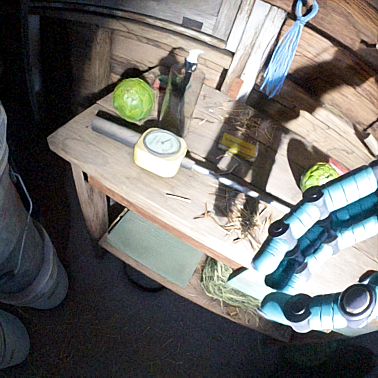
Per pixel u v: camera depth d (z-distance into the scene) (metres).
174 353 0.826
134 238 0.887
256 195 0.425
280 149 0.587
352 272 0.393
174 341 0.861
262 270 0.201
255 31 0.529
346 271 0.392
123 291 0.952
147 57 0.833
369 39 0.360
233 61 0.623
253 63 0.598
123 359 0.759
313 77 0.605
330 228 0.222
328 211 0.213
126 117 0.470
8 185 0.372
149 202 0.392
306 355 0.731
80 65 1.001
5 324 0.529
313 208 0.209
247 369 0.822
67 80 1.114
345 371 0.608
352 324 0.129
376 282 0.128
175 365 0.790
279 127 0.662
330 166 0.425
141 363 0.766
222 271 0.732
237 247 0.375
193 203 0.410
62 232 1.040
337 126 0.590
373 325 0.345
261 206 0.445
